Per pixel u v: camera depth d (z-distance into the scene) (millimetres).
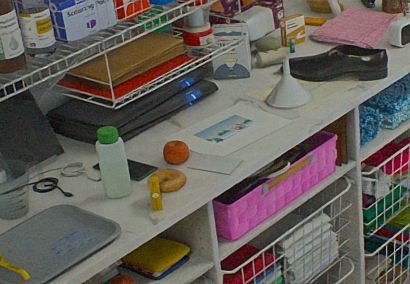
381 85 2873
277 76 2961
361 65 2858
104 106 2714
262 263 2824
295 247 2931
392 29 3040
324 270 3265
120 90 2583
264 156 2545
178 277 2513
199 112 2796
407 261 3505
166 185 2417
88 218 2336
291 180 2745
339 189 3045
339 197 3061
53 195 2463
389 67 2948
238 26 2964
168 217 2330
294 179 2752
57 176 2546
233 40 2840
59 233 2303
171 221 2342
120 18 2513
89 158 2615
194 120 2755
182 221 2566
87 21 2398
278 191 2711
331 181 2877
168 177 2462
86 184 2497
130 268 2560
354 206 3039
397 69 2931
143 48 2726
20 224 2318
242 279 2765
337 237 3151
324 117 2703
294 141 2626
